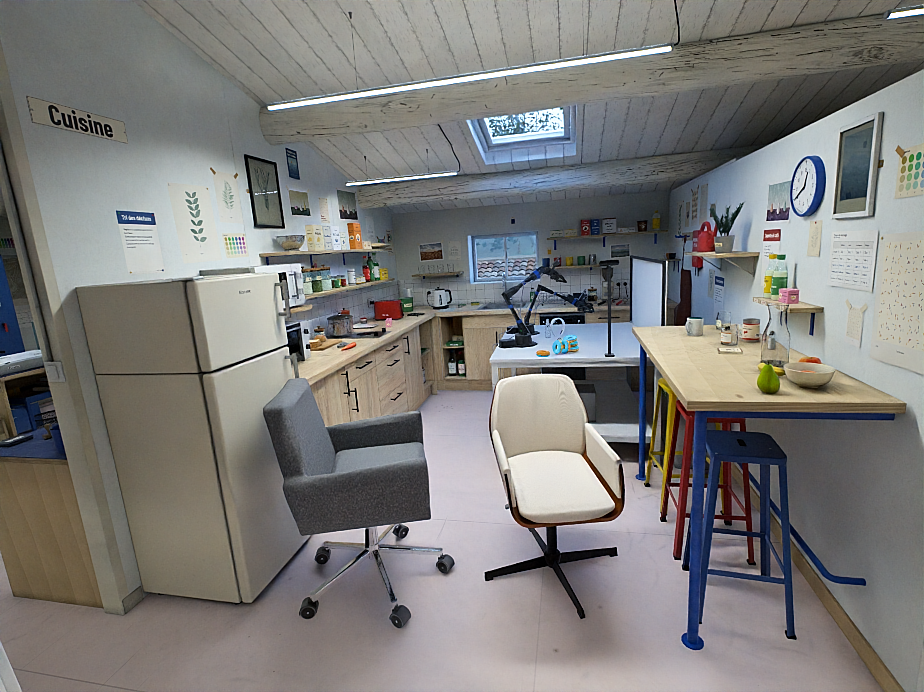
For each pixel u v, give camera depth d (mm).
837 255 1833
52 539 2201
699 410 1590
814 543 2057
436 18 2412
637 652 1801
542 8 2351
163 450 2058
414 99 2948
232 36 2530
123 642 2013
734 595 2052
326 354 3205
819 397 1546
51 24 1914
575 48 2653
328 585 2113
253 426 2168
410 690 1706
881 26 2385
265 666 1847
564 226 5154
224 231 2854
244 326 2120
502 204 5249
